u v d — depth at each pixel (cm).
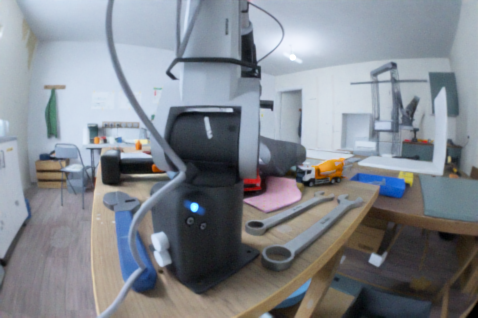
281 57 362.6
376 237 102.8
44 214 126.5
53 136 223.8
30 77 180.7
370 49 241.8
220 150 14.8
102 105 275.6
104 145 232.1
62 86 226.0
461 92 108.8
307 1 165.0
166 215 13.9
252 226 24.8
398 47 198.2
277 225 25.0
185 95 16.1
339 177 44.3
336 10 167.5
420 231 103.1
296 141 566.1
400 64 236.7
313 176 42.5
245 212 29.8
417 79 210.4
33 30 143.0
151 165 44.8
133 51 297.7
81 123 255.1
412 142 194.5
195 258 13.4
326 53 306.0
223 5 14.7
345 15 172.0
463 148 108.4
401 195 43.6
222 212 15.1
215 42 15.2
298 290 76.2
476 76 54.2
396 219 35.7
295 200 33.4
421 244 84.1
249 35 36.0
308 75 426.1
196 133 15.2
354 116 323.9
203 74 15.6
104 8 164.9
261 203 32.5
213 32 15.1
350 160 129.7
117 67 10.6
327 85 385.5
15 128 146.6
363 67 307.8
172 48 330.1
